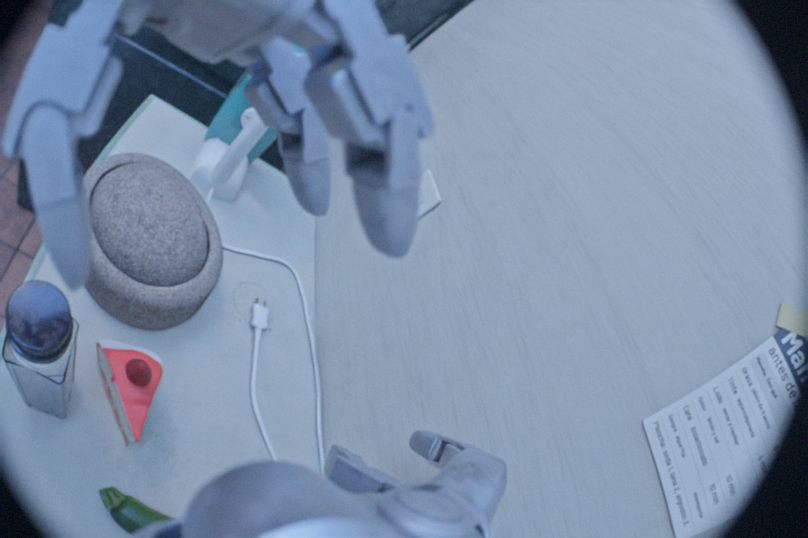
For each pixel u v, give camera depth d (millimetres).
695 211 219
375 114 98
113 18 59
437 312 394
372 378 421
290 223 632
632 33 319
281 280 540
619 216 277
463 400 323
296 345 493
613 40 340
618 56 328
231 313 437
